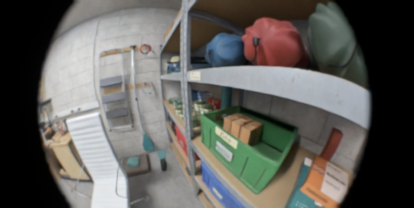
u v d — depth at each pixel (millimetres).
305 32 257
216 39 321
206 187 581
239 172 297
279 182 240
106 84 879
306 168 203
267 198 196
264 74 148
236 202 307
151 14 980
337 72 59
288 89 116
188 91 507
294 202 111
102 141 512
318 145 290
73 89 567
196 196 854
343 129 137
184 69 457
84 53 567
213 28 629
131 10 775
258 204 185
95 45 658
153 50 1211
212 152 434
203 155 440
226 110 571
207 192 539
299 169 251
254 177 237
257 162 219
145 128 1441
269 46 170
